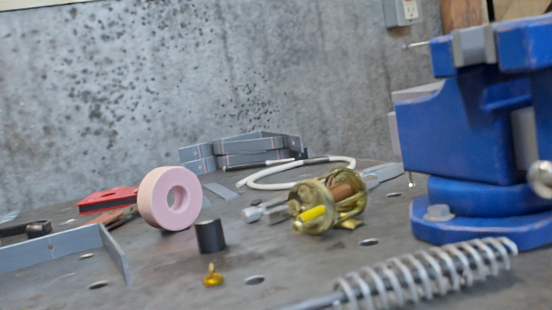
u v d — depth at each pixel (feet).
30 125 3.234
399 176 2.182
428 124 1.494
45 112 3.262
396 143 1.725
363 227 1.623
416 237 1.440
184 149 3.045
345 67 4.042
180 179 1.964
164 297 1.362
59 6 3.259
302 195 1.588
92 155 3.379
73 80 3.312
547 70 1.137
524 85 1.349
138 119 3.474
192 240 1.808
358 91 4.098
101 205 2.569
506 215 1.316
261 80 3.785
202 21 3.601
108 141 3.410
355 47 4.065
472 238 1.294
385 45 4.166
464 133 1.381
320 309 1.054
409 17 4.021
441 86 1.423
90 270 1.691
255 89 3.757
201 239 1.628
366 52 4.105
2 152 3.185
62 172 3.317
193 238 1.826
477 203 1.337
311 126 3.960
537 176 0.942
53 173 3.298
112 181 3.434
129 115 3.451
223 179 2.800
